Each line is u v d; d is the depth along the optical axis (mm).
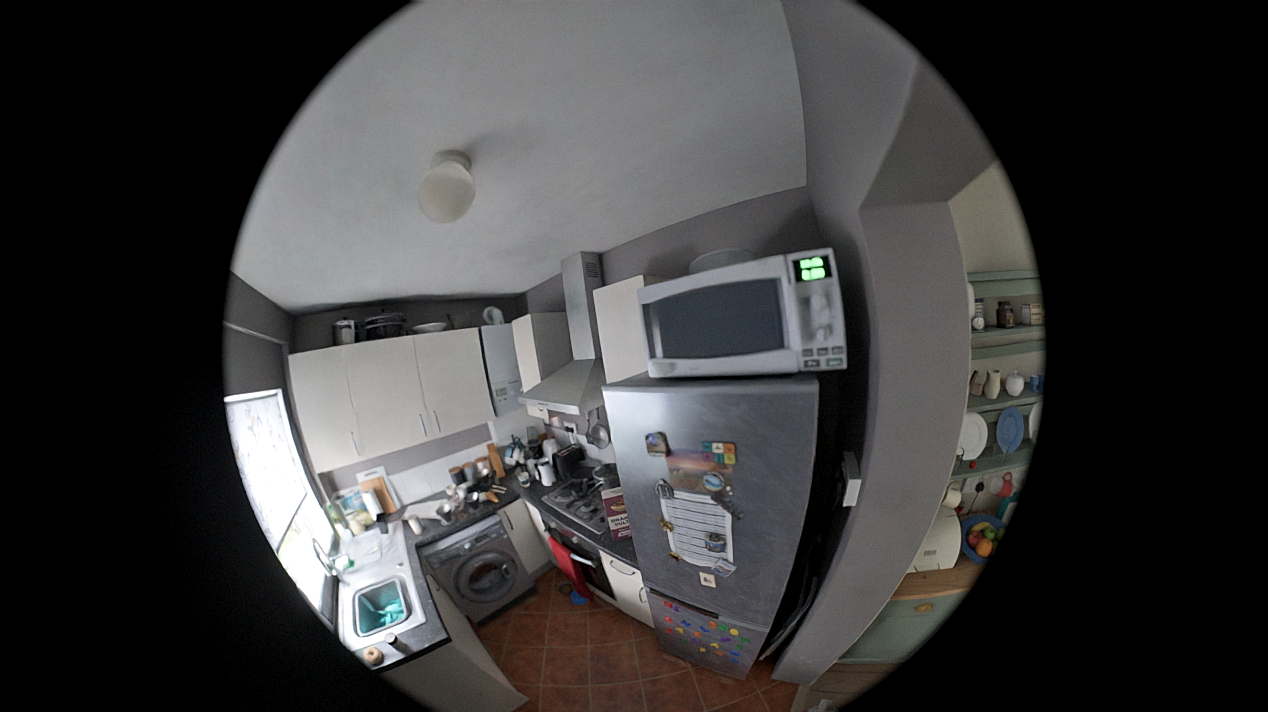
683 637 690
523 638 882
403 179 400
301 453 560
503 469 1867
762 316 487
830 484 824
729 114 434
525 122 395
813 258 392
